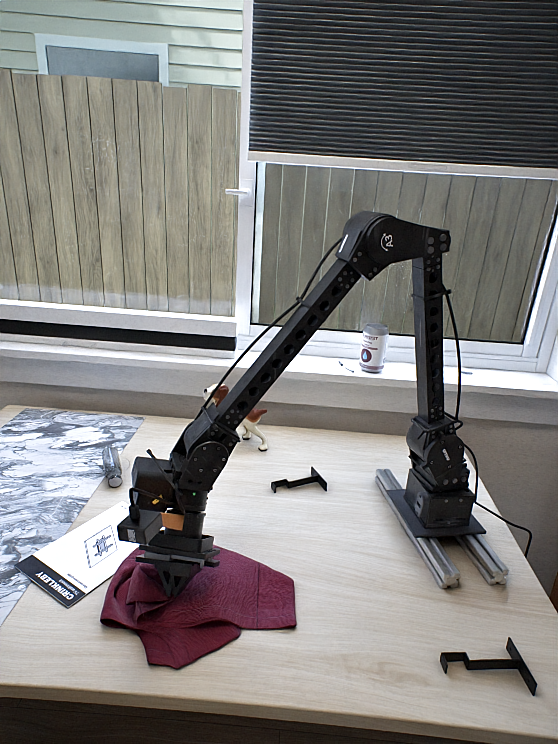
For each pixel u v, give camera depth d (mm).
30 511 946
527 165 1161
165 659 680
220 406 753
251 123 1161
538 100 1118
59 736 1304
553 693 677
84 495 999
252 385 730
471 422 1370
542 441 1379
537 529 1483
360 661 698
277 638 723
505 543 948
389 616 772
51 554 844
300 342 728
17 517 928
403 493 1012
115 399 1401
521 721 639
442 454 865
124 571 786
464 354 1392
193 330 1324
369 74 1114
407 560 887
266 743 1314
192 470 720
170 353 1353
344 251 707
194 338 1338
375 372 1317
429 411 854
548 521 1471
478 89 1109
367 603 792
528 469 1413
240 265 1341
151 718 1354
